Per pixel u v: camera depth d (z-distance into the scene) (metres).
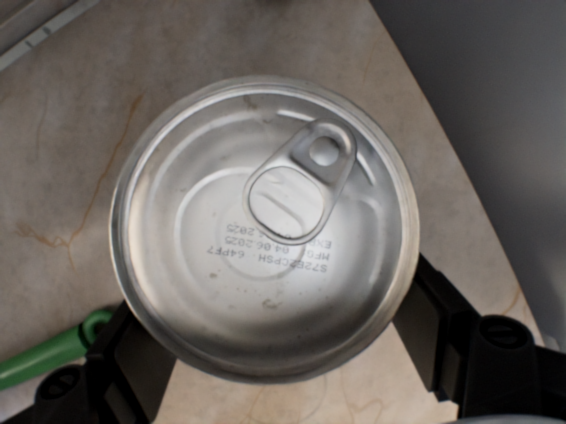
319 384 0.197
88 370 0.073
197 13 0.191
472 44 0.252
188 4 0.191
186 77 0.193
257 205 0.085
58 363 0.177
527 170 0.266
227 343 0.086
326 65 0.191
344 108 0.083
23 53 0.194
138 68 0.193
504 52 0.225
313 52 0.191
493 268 0.192
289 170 0.084
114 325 0.078
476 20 0.233
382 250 0.084
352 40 0.190
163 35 0.192
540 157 0.244
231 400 0.199
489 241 0.192
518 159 0.270
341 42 0.190
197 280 0.086
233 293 0.086
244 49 0.192
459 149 0.353
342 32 0.190
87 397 0.059
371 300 0.084
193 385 0.199
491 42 0.232
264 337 0.086
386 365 0.196
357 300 0.085
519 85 0.228
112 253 0.082
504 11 0.205
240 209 0.085
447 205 0.192
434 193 0.192
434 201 0.192
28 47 0.193
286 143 0.082
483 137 0.302
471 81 0.277
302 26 0.190
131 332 0.079
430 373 0.074
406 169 0.080
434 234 0.193
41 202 0.197
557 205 0.250
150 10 0.192
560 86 0.195
